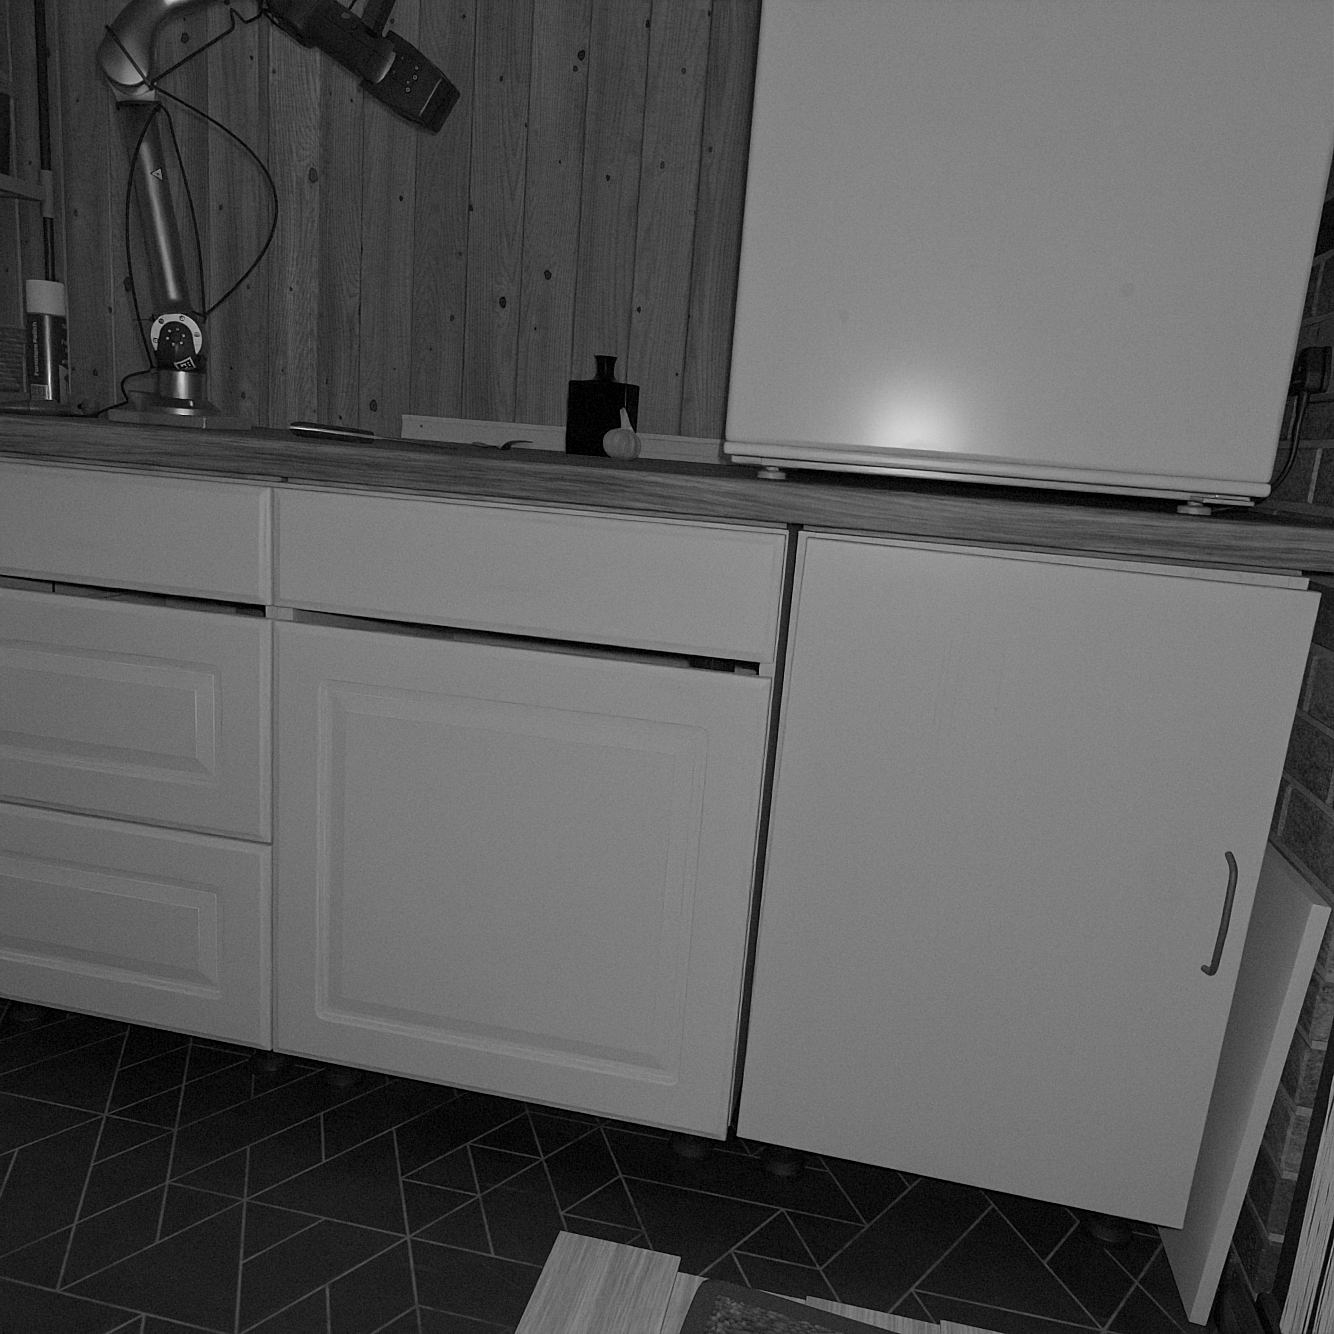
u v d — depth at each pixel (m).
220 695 1.405
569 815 1.333
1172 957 1.216
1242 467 1.135
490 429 1.919
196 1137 1.447
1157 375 1.134
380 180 1.886
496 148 1.836
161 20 1.457
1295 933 1.175
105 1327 1.142
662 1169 1.456
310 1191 1.364
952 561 1.183
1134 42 1.082
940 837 1.244
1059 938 1.238
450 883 1.385
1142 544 1.120
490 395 1.919
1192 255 1.107
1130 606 1.155
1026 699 1.195
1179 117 1.086
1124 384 1.142
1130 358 1.137
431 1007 1.425
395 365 1.943
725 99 1.748
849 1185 1.453
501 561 1.288
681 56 1.749
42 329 1.844
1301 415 1.228
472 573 1.299
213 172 1.944
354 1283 1.225
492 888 1.374
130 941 1.503
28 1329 1.132
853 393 1.199
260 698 1.390
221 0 1.484
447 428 1.935
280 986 1.466
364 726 1.367
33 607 1.432
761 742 1.269
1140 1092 1.253
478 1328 1.178
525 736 1.325
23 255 2.051
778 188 1.175
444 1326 1.177
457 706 1.344
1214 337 1.117
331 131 1.887
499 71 1.811
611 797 1.318
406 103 1.462
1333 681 1.209
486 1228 1.325
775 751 1.406
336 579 1.336
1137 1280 1.323
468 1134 1.496
